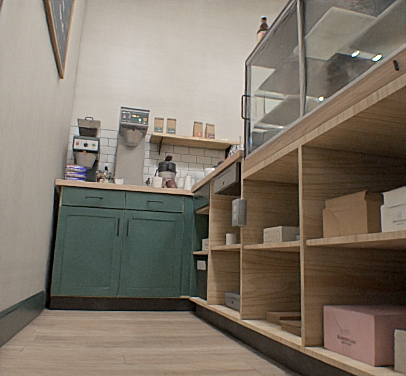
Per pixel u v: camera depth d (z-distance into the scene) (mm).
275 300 1769
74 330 1924
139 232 2838
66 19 2475
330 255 1249
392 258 1305
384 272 1287
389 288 1281
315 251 1238
